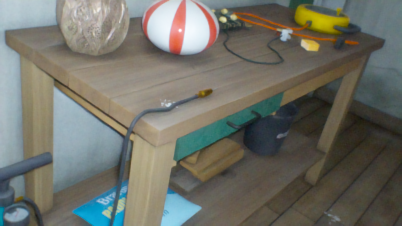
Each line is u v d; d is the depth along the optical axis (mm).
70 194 1458
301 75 1196
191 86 956
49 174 1300
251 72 1118
